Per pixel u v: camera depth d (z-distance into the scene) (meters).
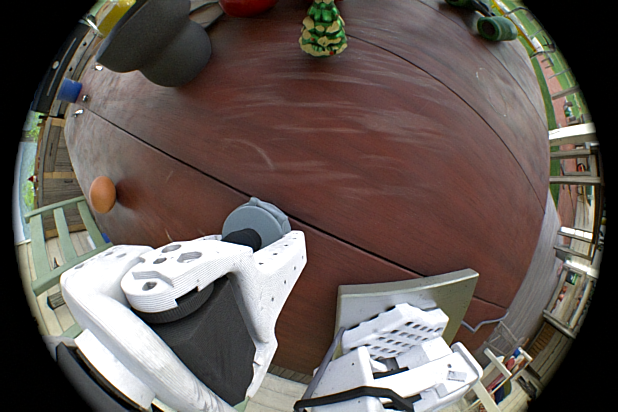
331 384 0.063
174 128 0.119
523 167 0.097
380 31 0.098
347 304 0.106
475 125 0.101
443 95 0.101
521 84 0.077
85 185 0.142
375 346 0.094
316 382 0.065
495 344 0.887
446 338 0.106
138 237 0.134
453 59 0.094
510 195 0.103
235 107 0.114
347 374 0.064
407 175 0.112
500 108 0.093
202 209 0.124
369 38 0.100
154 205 0.128
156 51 0.056
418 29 0.093
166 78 0.088
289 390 0.915
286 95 0.111
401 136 0.109
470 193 0.109
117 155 0.128
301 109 0.112
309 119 0.113
